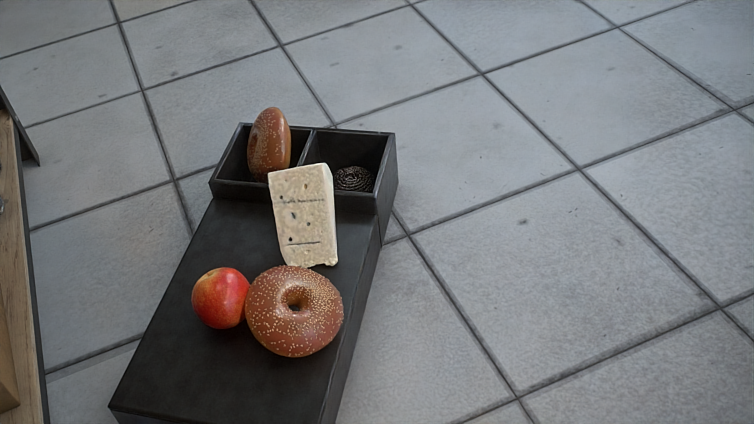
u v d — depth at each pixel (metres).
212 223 1.037
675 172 1.099
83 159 1.308
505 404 0.863
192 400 0.833
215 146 1.286
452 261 1.030
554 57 1.347
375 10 1.550
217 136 1.306
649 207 1.055
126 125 1.365
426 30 1.468
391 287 1.011
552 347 0.910
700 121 1.173
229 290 0.857
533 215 1.073
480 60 1.370
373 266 1.019
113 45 1.584
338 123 1.288
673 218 1.035
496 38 1.416
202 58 1.500
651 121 1.187
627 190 1.085
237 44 1.522
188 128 1.334
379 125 1.270
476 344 0.928
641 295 0.949
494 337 0.932
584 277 0.981
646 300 0.942
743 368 0.857
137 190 1.227
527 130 1.210
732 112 1.178
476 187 1.130
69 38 1.631
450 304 0.977
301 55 1.461
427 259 1.038
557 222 1.057
